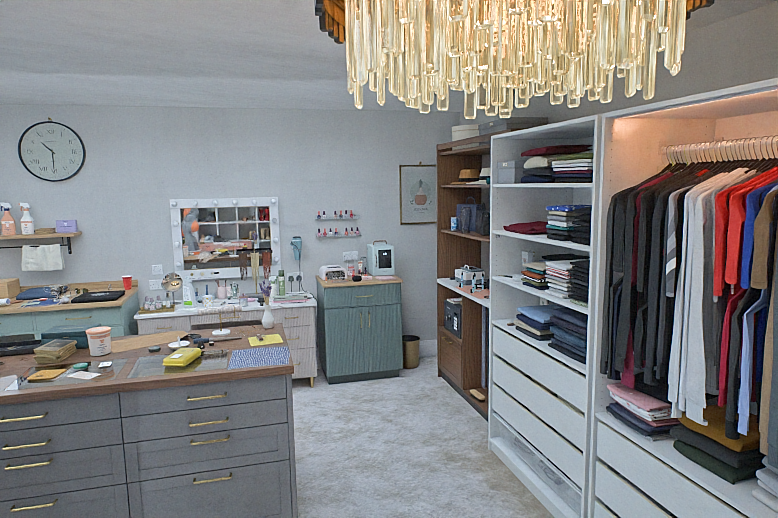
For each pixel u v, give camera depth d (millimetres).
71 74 3104
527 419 2942
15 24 2150
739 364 1747
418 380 4655
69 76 3158
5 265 4241
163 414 2335
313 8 2022
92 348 2628
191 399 2320
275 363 2474
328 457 3368
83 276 4397
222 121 4521
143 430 2322
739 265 1694
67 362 2546
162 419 2337
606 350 2259
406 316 5179
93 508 2314
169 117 4411
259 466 2477
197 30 2279
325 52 2698
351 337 4529
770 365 1566
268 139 4636
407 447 3477
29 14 2031
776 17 2042
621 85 2889
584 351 2465
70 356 2636
